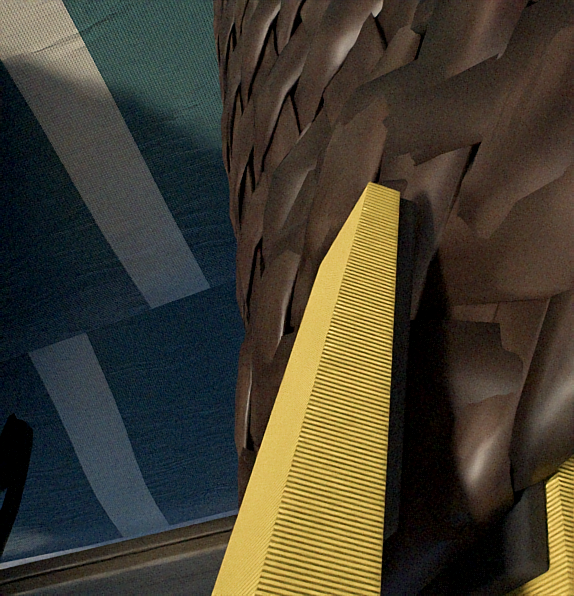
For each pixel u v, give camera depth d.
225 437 0.561
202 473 0.585
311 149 0.119
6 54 0.347
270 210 0.130
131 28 0.349
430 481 0.065
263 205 0.142
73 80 0.360
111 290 0.448
